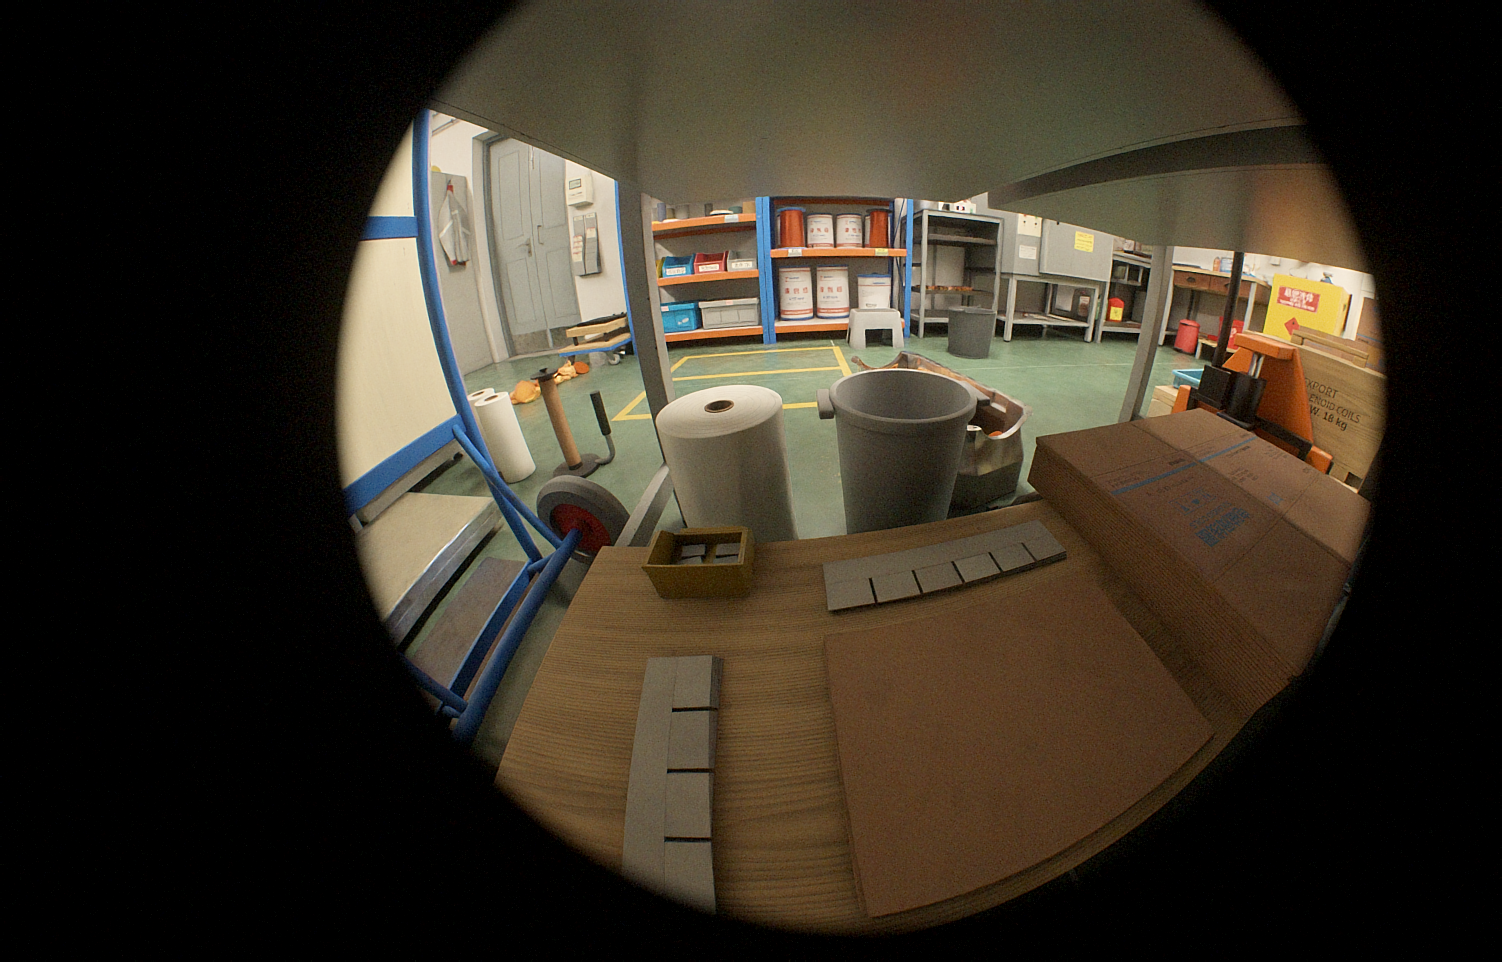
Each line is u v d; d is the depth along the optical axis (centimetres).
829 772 15.5
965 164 30.8
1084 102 14.3
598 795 10.7
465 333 180.4
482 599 34.3
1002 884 7.7
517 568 42.8
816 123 21.8
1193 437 41.7
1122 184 27.3
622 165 24.0
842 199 233.3
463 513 43.3
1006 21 9.1
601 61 9.4
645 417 110.3
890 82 15.7
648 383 50.3
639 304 45.4
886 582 31.1
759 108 18.4
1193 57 6.9
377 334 37.7
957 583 30.6
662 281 190.1
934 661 22.5
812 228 223.3
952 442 44.3
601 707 16.8
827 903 7.5
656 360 49.2
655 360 49.2
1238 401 57.5
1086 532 34.8
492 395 64.1
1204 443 39.7
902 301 272.3
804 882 8.6
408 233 18.4
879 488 46.1
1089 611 24.8
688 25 8.9
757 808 12.8
